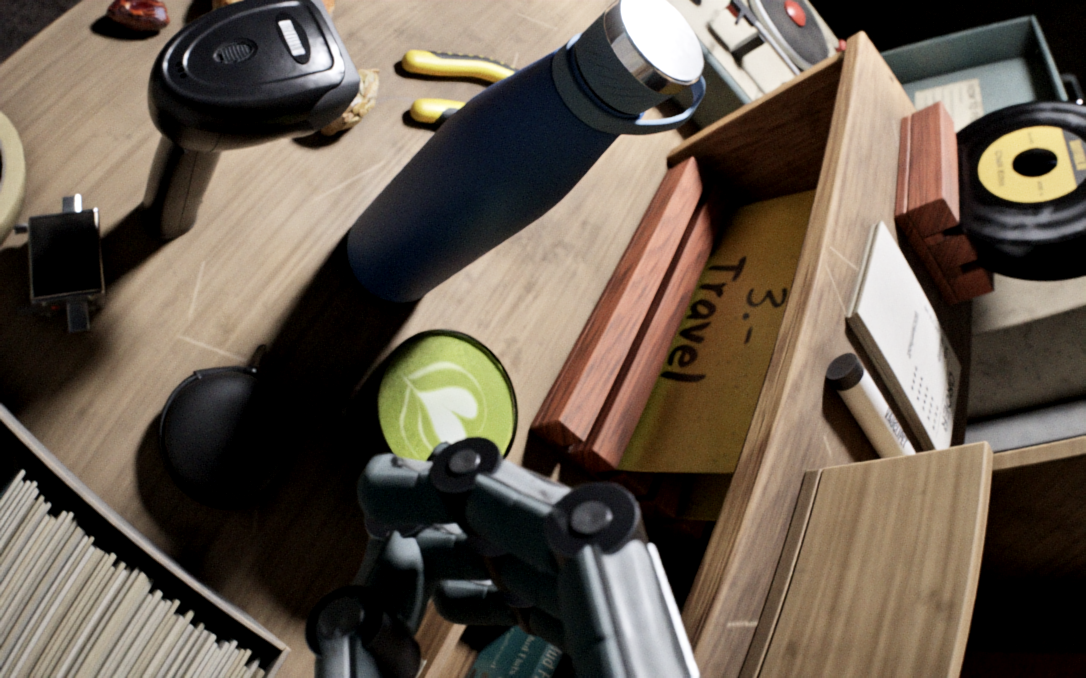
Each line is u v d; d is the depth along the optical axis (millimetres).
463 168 303
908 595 189
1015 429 902
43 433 295
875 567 208
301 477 381
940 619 173
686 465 443
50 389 303
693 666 82
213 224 381
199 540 336
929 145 404
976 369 908
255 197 401
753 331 494
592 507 100
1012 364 861
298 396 392
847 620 202
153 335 346
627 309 513
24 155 312
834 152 376
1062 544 208
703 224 595
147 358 341
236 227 390
